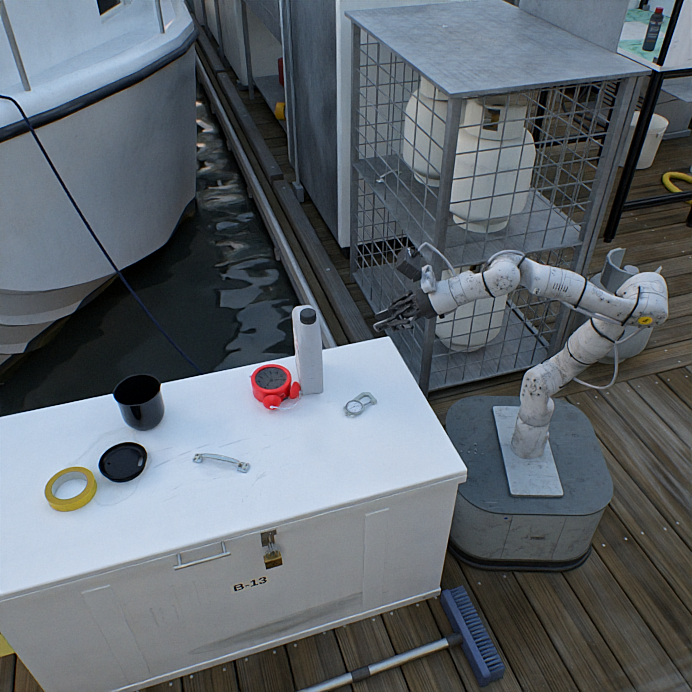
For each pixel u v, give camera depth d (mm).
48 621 1403
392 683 1723
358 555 1633
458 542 1966
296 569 1584
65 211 2634
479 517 1829
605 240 3444
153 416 1582
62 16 2535
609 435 2398
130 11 3129
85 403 1691
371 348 1860
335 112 2840
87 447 1575
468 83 1780
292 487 1482
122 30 3058
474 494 1832
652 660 1768
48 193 2465
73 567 1328
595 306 1393
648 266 3271
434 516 1629
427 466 1529
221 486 1485
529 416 1810
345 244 3209
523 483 1849
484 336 2563
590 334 1534
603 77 1836
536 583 1943
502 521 1812
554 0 2217
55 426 1628
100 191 2842
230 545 1417
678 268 3257
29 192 2355
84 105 2360
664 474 2258
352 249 3033
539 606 1888
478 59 1946
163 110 3177
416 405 1684
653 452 2338
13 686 1728
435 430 1617
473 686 1717
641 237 3490
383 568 1707
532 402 1775
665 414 2480
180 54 3068
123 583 1401
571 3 2137
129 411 1548
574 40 2101
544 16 2287
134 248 3323
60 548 1362
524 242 2184
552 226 2335
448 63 1917
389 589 1800
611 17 1976
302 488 1480
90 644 1510
